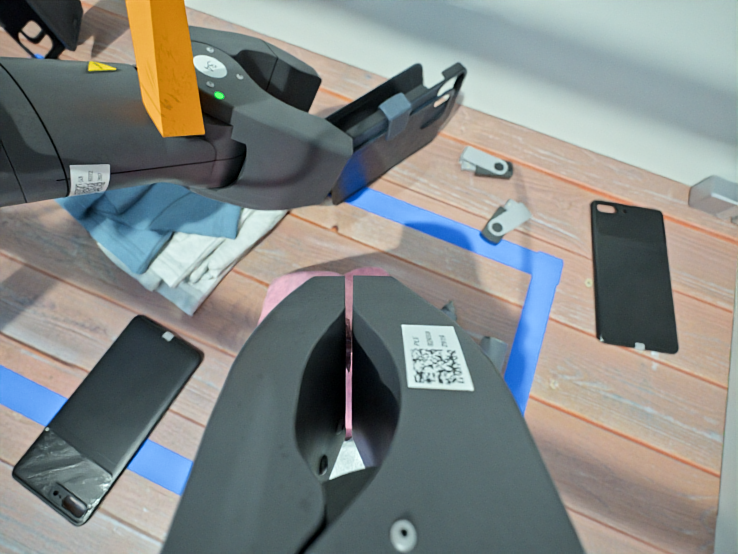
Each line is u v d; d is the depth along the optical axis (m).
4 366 0.312
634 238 0.366
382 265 0.353
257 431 0.063
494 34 0.328
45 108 0.149
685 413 0.321
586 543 0.288
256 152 0.213
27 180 0.154
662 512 0.297
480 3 0.308
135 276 0.331
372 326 0.091
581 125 0.378
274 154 0.216
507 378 0.324
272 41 0.433
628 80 0.318
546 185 0.387
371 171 0.352
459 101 0.412
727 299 0.355
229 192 0.242
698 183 0.386
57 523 0.279
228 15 0.430
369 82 0.420
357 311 0.098
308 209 0.368
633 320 0.339
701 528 0.295
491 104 0.398
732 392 0.324
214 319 0.331
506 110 0.398
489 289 0.349
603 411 0.319
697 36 0.270
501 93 0.381
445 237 0.364
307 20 0.393
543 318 0.342
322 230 0.361
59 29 0.374
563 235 0.370
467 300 0.345
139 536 0.279
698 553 0.289
